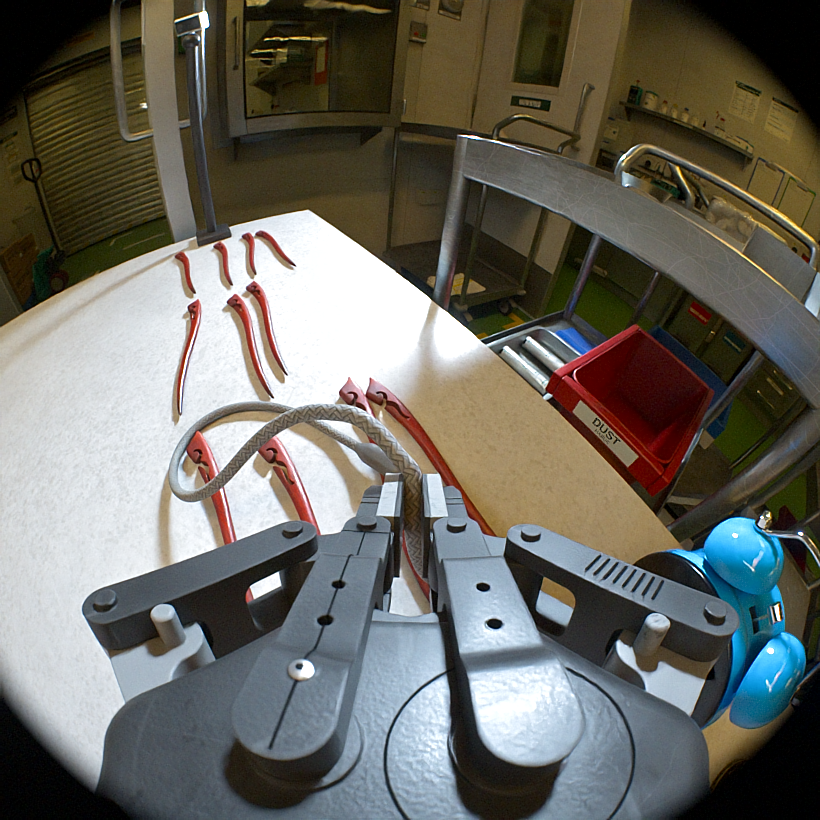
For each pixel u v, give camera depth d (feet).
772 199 3.261
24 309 4.437
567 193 0.731
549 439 0.765
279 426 0.435
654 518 0.623
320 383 0.826
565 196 0.742
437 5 2.569
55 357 0.814
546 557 0.209
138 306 1.037
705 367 2.745
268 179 3.787
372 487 0.385
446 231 1.201
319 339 0.943
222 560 0.196
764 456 0.489
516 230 4.947
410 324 1.027
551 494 0.663
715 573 0.261
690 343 5.501
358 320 1.020
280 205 4.186
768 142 2.604
